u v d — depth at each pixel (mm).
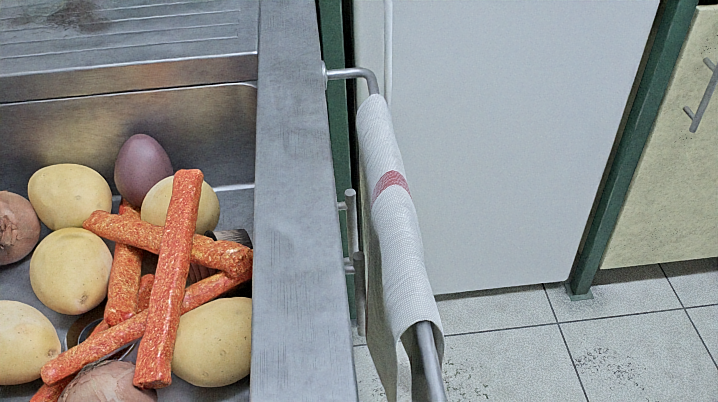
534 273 1359
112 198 692
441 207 1176
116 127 628
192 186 544
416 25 896
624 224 1244
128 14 648
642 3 909
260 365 347
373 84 561
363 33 896
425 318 374
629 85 1016
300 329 364
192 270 561
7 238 588
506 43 934
